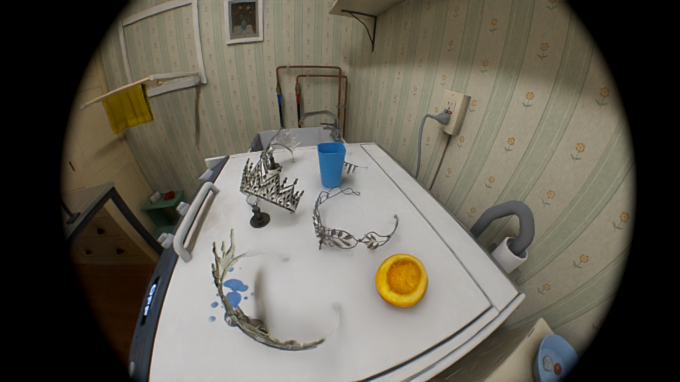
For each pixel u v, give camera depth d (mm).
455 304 197
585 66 105
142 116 520
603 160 116
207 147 1069
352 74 1093
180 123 894
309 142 1223
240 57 818
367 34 779
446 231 321
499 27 221
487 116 324
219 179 413
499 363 126
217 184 394
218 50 742
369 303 204
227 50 763
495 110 301
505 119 283
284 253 258
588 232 143
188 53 674
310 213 339
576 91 135
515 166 281
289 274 230
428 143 542
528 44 183
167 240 250
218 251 242
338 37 921
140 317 142
